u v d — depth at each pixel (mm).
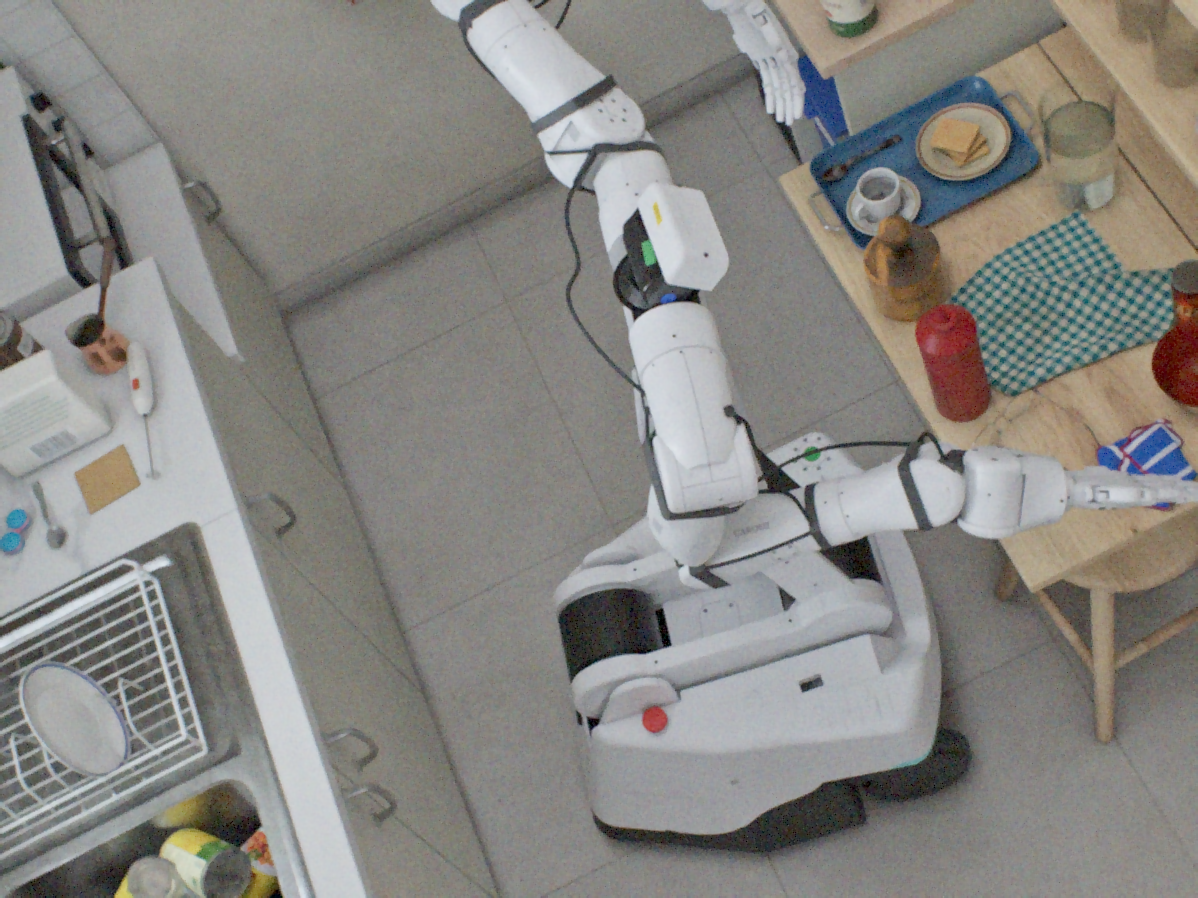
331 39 3497
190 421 2787
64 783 2487
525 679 3450
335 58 3536
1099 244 2680
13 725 2601
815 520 2294
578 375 3743
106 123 3441
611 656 2937
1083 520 2487
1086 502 2247
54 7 3210
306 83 3556
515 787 3352
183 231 3392
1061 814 3065
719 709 2903
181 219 3408
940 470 2221
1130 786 3056
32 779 2568
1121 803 3047
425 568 3624
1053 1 2371
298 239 3869
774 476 2694
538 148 3927
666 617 3048
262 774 2466
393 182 3844
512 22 2294
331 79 3572
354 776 2638
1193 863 2973
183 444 2770
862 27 2797
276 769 2467
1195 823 3001
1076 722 3131
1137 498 2195
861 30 2801
